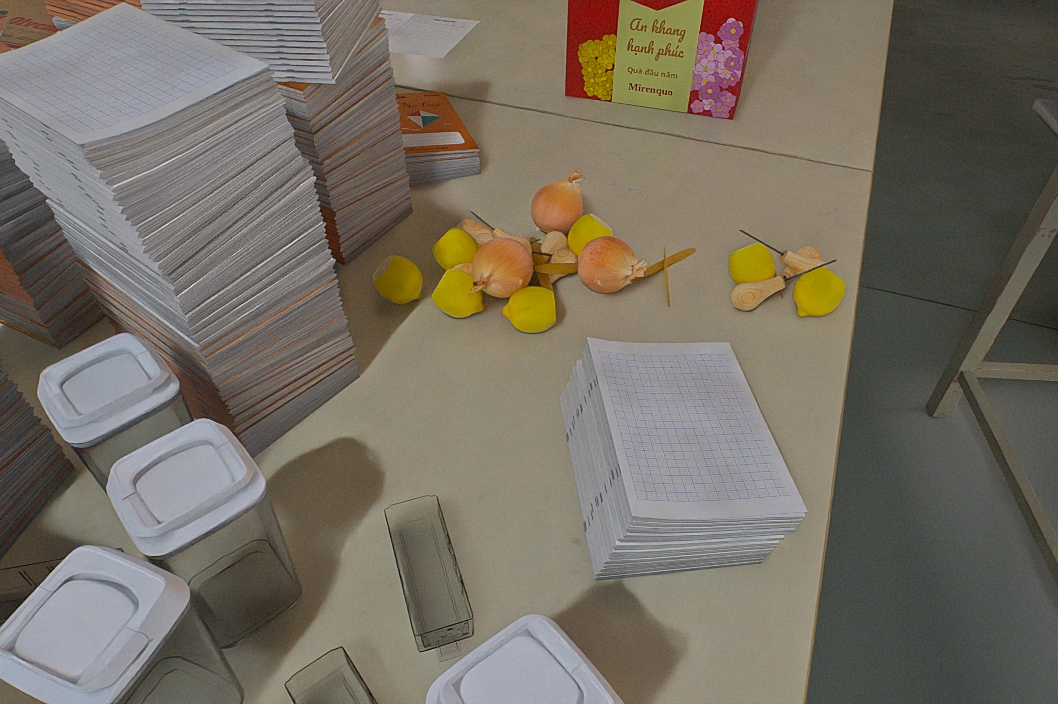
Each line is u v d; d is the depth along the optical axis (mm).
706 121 1425
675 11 1331
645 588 720
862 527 1649
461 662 487
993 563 1582
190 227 643
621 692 648
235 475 580
